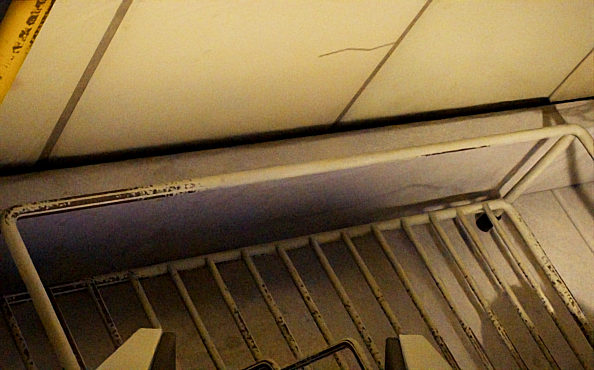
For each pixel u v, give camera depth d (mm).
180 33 467
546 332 664
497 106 659
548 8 592
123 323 546
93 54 453
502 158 659
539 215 720
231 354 562
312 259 619
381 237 611
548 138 666
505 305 662
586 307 691
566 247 714
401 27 541
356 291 620
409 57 568
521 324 659
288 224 601
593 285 705
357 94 577
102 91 475
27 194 485
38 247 504
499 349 641
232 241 588
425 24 549
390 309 585
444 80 604
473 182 669
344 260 628
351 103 582
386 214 649
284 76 529
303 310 597
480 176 666
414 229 665
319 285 611
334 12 505
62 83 459
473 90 629
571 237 721
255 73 516
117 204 505
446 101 625
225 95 520
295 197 579
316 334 591
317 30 510
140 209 518
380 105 594
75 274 540
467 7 554
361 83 567
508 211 673
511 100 661
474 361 628
